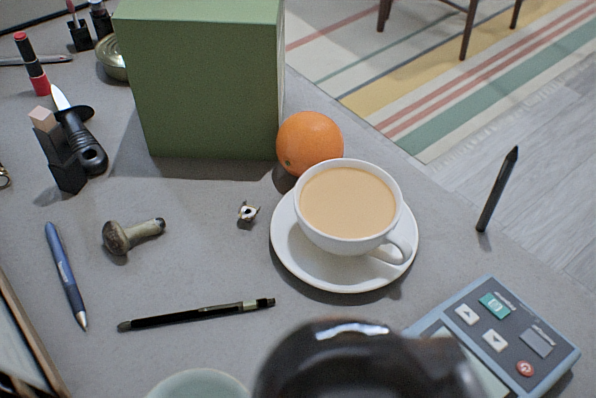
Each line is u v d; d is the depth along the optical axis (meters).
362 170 0.519
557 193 1.638
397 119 1.848
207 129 0.571
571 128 1.843
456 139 1.786
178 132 0.576
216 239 0.529
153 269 0.504
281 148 0.545
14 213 0.546
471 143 1.780
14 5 0.743
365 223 0.477
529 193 1.635
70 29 0.720
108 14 0.724
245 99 0.538
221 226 0.540
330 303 0.484
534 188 1.650
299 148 0.532
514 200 1.614
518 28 2.262
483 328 0.426
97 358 0.445
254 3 0.495
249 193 0.571
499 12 2.347
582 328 0.473
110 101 0.669
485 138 1.799
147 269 0.504
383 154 0.616
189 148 0.593
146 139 0.585
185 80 0.523
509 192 1.636
